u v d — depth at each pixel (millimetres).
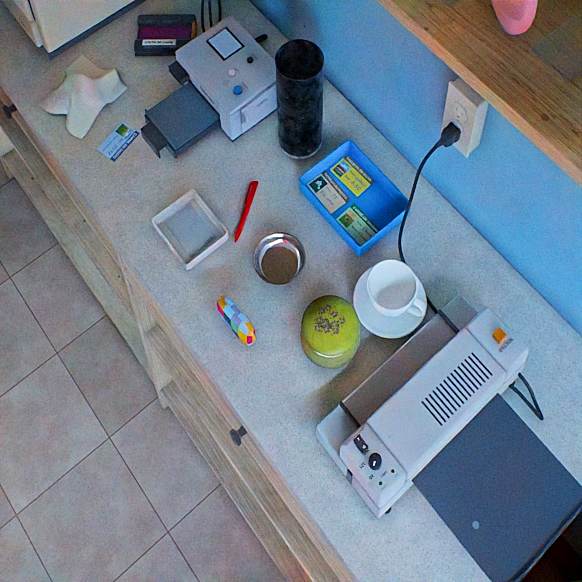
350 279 1610
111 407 2320
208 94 1755
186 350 1666
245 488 2097
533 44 1063
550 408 1472
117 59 1912
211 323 1565
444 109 1566
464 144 1502
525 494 1354
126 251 1648
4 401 2333
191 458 2244
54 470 2231
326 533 1367
